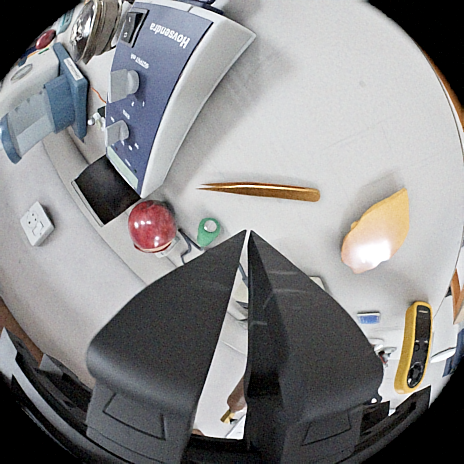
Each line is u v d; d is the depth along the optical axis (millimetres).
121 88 67
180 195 210
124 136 110
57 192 311
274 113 87
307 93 66
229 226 198
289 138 94
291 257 173
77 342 262
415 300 89
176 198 220
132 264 406
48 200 289
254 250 68
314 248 146
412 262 79
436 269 58
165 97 73
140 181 158
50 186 295
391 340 152
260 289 51
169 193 221
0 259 138
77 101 138
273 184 124
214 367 478
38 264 245
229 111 101
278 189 119
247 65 69
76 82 106
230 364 516
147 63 57
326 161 89
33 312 195
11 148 70
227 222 195
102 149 251
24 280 200
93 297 334
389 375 860
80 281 321
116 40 66
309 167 100
